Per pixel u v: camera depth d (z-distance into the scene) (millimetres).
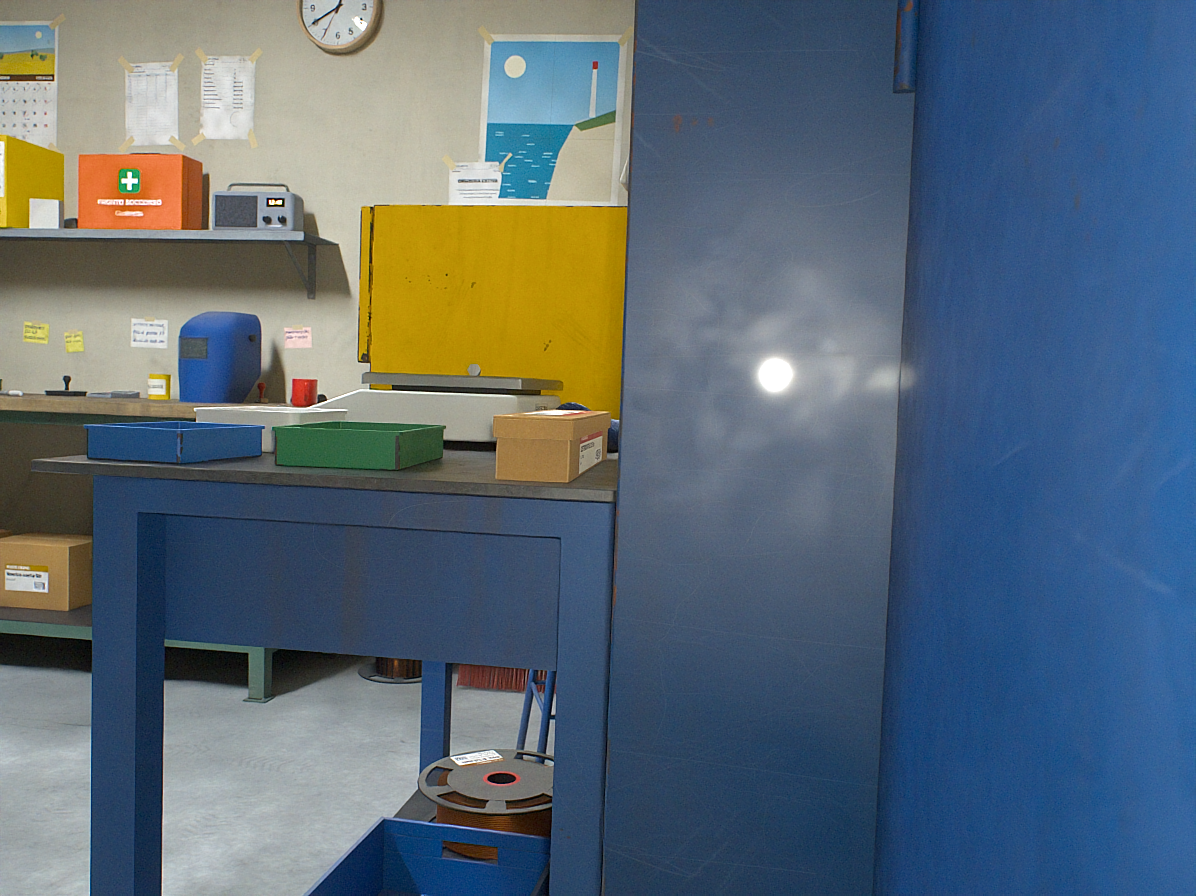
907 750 590
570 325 1717
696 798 741
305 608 1058
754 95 709
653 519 736
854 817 723
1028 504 352
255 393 3695
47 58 3758
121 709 1038
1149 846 234
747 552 726
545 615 1017
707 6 711
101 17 3716
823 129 702
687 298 724
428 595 1036
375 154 3575
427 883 1575
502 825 1704
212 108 3663
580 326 1715
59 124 3766
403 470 1024
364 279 1774
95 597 1037
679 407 728
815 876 730
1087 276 298
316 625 1057
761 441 720
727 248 717
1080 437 298
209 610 1076
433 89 3529
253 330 3467
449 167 3532
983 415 429
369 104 3569
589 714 959
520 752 1948
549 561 1013
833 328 708
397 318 1766
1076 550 297
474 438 1377
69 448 3828
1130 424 258
